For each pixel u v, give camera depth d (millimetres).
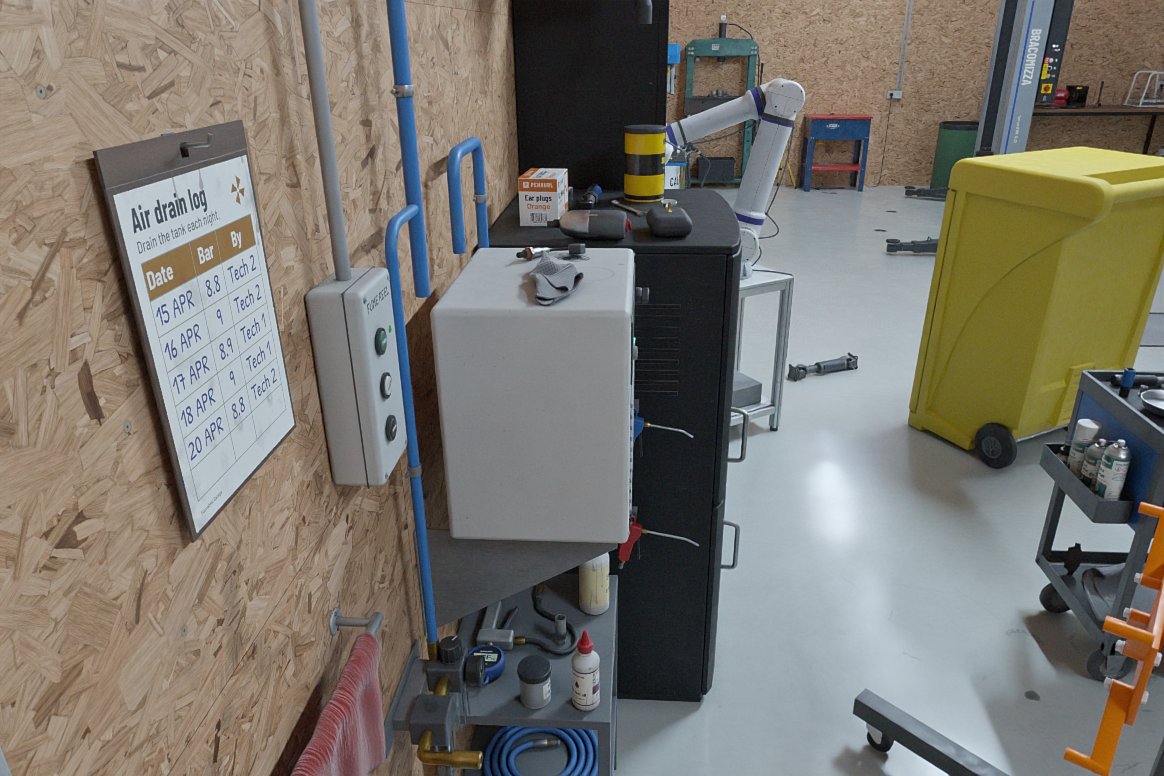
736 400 3906
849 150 10249
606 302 1259
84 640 581
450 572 1475
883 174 10335
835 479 3593
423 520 1302
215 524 760
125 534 626
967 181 3502
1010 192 3331
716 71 9990
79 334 571
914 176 10319
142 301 620
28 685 528
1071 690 2432
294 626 940
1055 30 6045
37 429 533
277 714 899
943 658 2562
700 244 1868
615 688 2075
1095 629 2397
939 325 3778
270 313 835
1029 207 3286
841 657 2572
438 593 1496
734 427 4078
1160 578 1527
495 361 1265
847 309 5783
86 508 581
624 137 2524
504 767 1865
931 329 3824
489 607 1818
